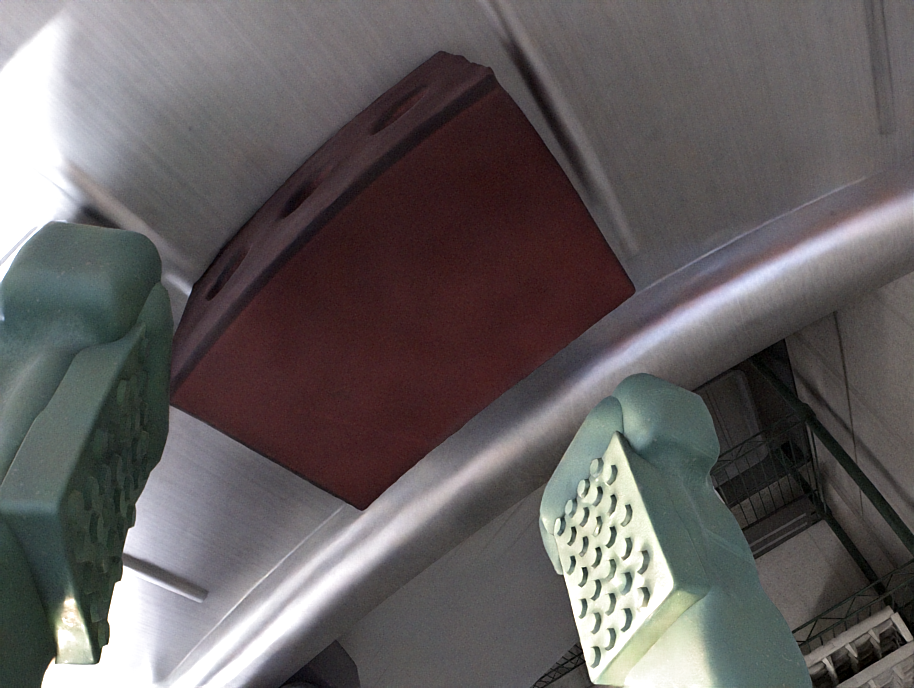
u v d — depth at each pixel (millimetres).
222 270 81
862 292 157
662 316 148
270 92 69
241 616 175
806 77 107
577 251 87
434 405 102
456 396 103
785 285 146
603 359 152
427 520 167
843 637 1037
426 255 76
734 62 99
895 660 992
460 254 79
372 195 64
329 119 80
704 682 67
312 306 74
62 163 56
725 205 136
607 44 88
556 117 99
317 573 169
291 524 164
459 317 89
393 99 73
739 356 163
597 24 83
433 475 161
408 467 112
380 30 69
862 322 796
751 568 81
